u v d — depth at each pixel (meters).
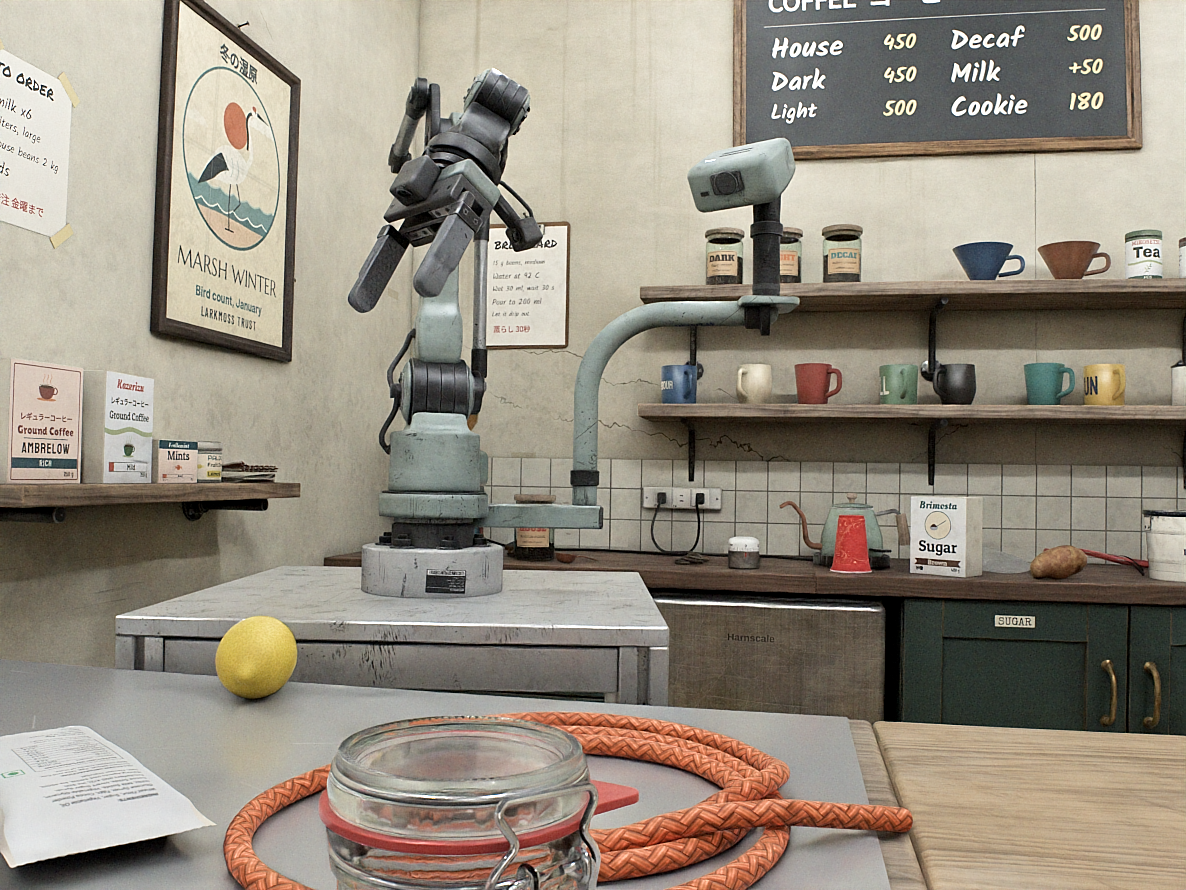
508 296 2.451
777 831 0.406
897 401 2.109
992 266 2.080
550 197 2.444
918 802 0.487
